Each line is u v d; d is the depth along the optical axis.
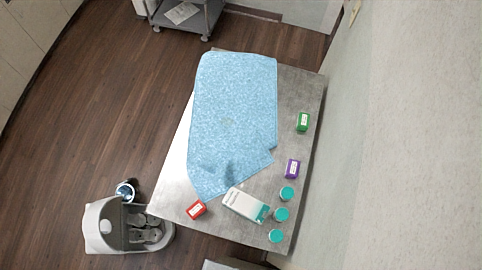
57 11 2.092
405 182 0.350
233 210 0.927
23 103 2.077
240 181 0.993
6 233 1.676
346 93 0.825
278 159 1.029
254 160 1.014
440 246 0.236
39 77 2.173
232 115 1.087
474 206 0.205
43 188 1.816
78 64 2.216
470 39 0.257
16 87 1.907
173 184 0.990
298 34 2.336
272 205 0.967
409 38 0.436
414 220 0.301
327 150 0.889
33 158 1.898
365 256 0.400
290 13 2.259
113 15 2.425
